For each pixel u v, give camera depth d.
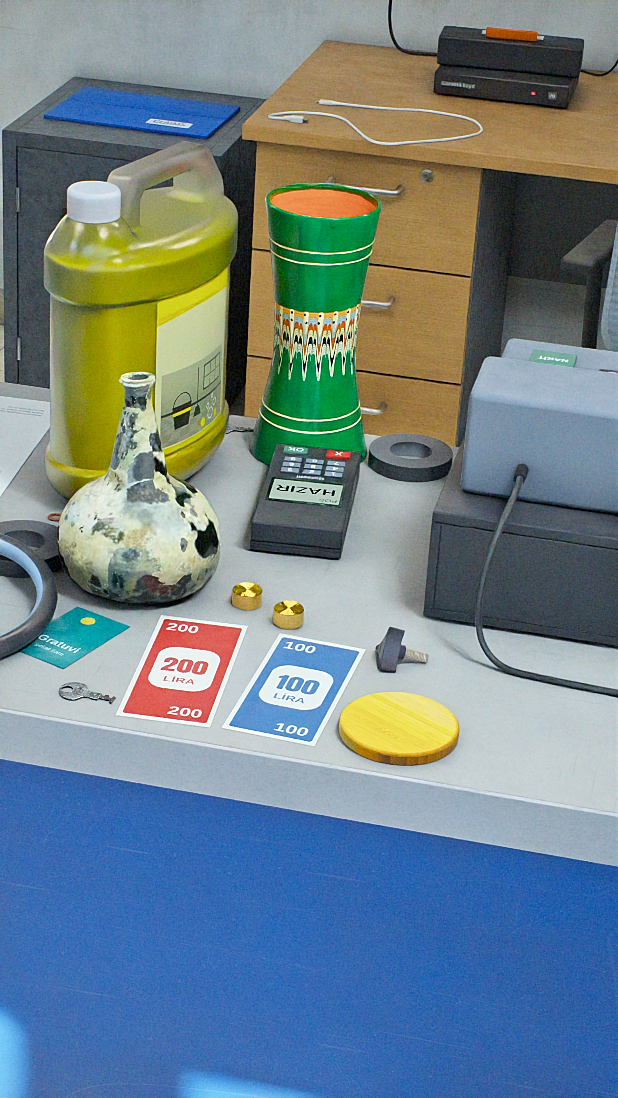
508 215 4.327
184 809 1.617
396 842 1.588
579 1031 1.628
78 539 1.712
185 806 1.616
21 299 4.324
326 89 4.050
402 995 1.650
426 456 2.023
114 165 4.153
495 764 1.549
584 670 1.681
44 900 1.686
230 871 1.634
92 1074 1.756
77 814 1.642
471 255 3.842
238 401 4.547
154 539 1.697
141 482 1.716
